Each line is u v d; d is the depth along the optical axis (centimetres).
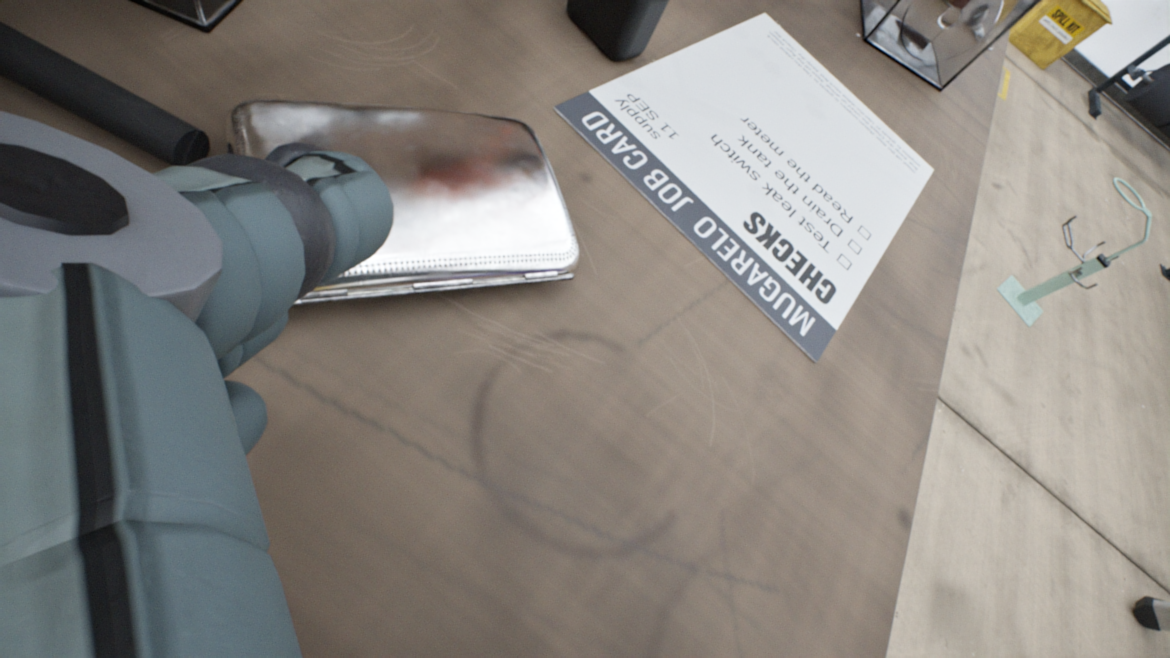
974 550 141.3
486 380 14.4
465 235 14.1
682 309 18.5
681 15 28.4
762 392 18.2
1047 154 316.3
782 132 26.7
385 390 13.2
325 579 10.9
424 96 18.3
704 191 21.9
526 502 13.3
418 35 19.6
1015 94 346.6
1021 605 138.9
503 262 14.6
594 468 14.4
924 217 28.8
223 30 16.2
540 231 15.3
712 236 20.8
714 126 24.4
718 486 15.7
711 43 28.0
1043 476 168.4
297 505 11.3
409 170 14.2
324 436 12.2
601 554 13.4
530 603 12.3
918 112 35.3
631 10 21.5
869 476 18.4
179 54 15.2
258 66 16.1
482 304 15.4
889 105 33.9
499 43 21.2
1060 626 141.0
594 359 16.1
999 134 299.0
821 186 25.8
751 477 16.4
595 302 17.1
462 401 13.8
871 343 21.8
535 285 16.5
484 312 15.3
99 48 14.3
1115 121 420.3
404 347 13.9
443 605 11.6
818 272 22.4
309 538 11.2
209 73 15.3
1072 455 180.3
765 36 31.0
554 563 12.9
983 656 126.4
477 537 12.5
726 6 31.1
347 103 14.8
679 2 29.0
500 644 11.7
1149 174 387.4
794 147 26.5
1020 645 132.5
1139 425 208.5
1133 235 310.6
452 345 14.4
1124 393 215.8
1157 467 199.1
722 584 14.4
